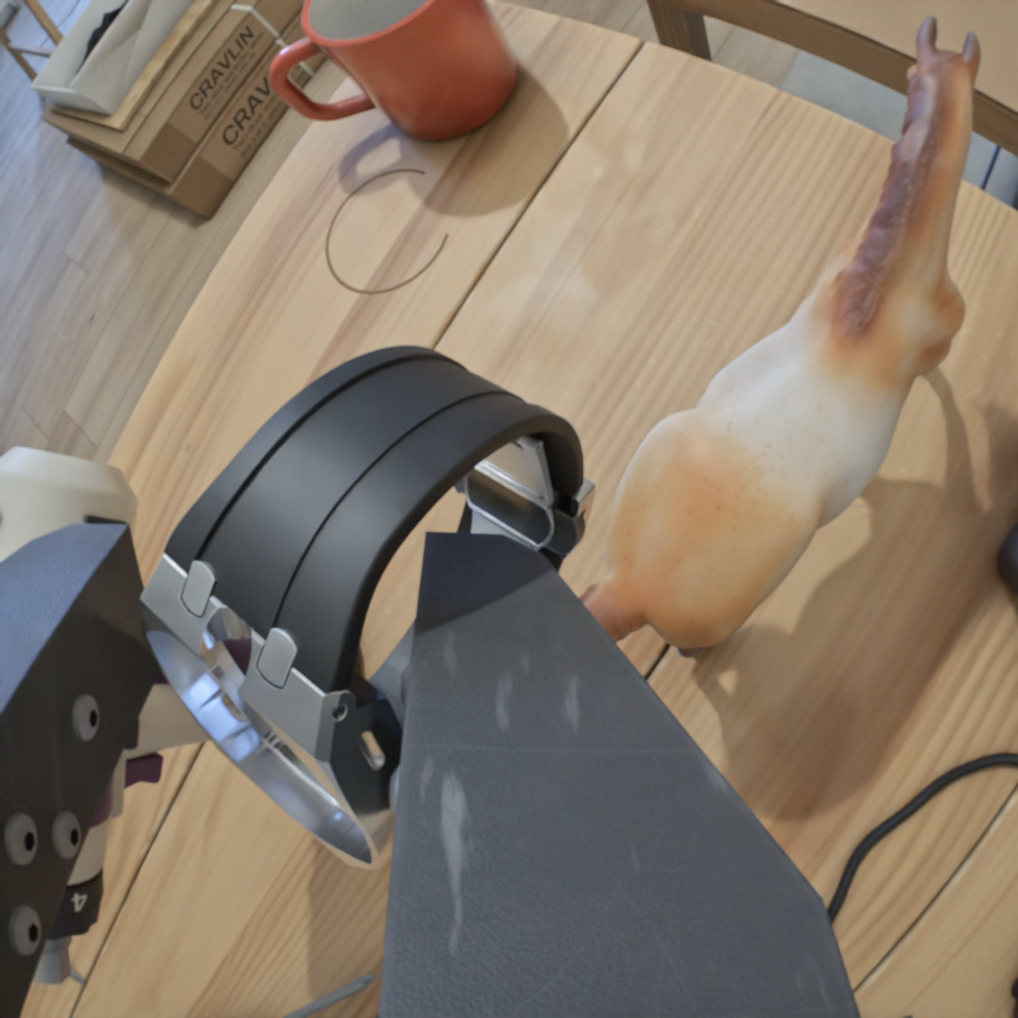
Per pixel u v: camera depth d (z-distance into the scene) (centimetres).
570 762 6.4
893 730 25.4
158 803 37.2
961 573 25.2
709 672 28.4
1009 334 25.3
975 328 26.0
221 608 7.9
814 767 26.3
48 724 7.2
